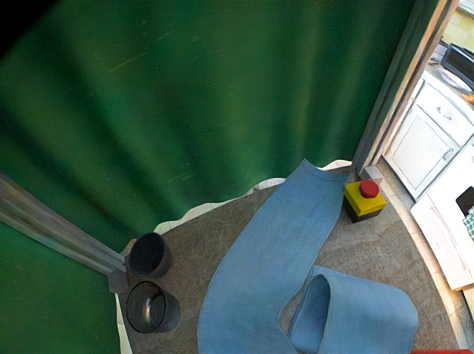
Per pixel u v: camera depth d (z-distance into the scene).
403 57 0.186
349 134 0.418
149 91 0.155
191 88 0.179
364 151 0.440
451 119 0.718
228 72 0.180
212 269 0.430
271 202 0.463
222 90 0.202
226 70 0.175
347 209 0.467
